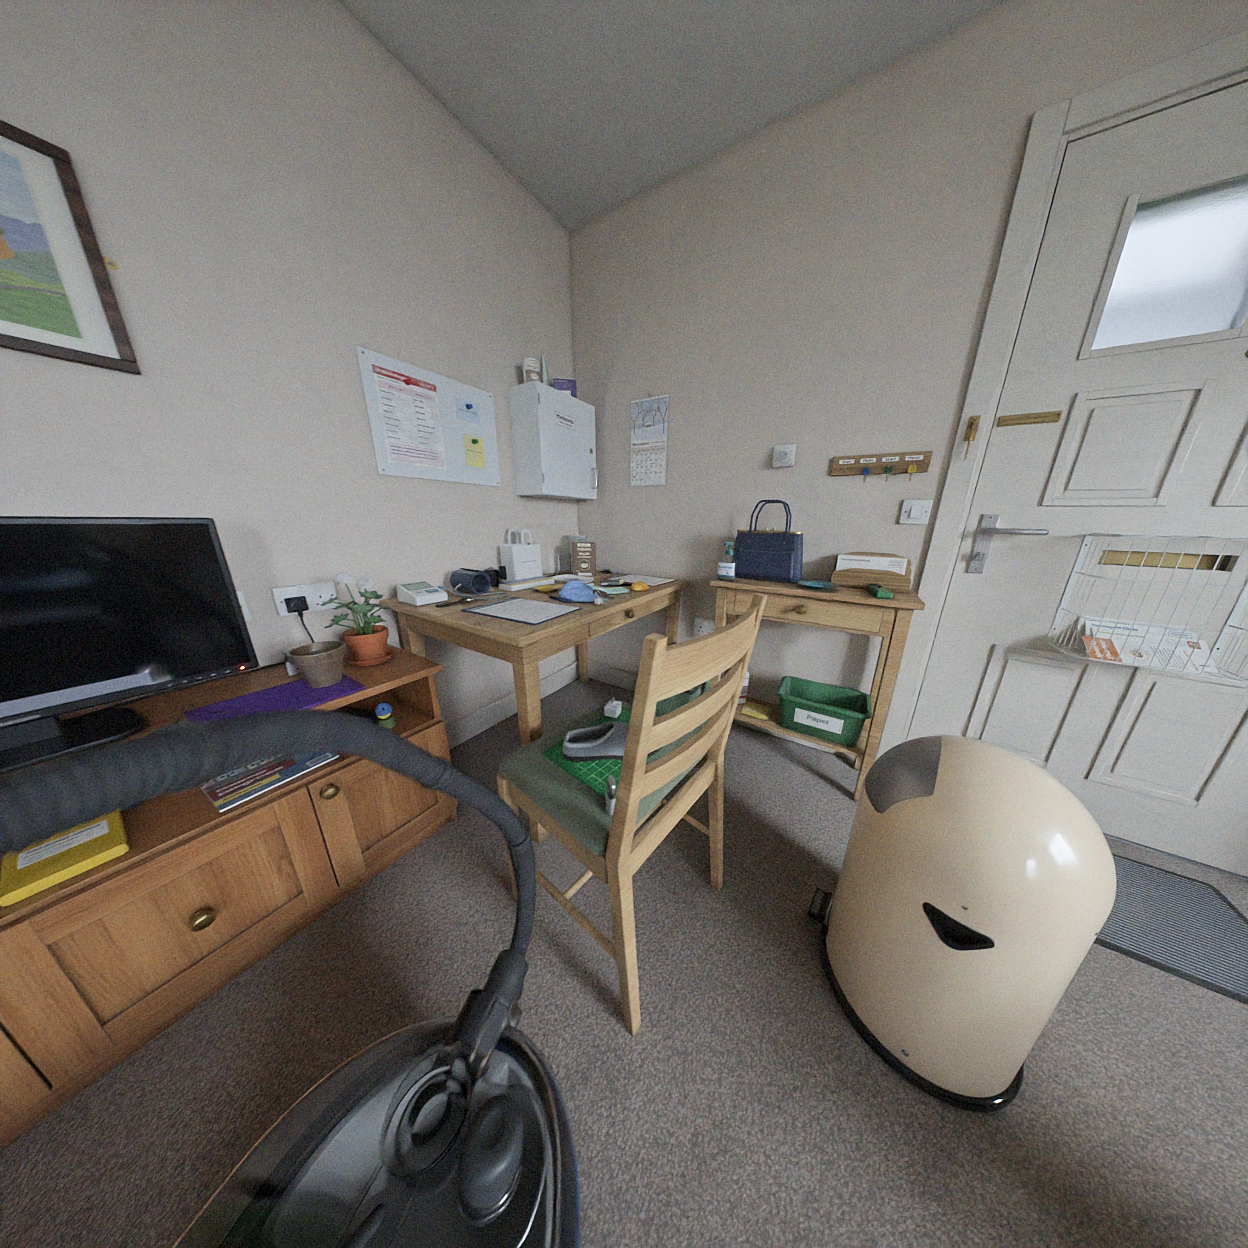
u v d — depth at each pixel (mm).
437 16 961
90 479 747
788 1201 538
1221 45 766
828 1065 676
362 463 1150
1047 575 1121
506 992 525
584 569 1844
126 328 753
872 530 1337
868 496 1318
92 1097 622
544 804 729
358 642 996
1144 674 1055
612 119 1207
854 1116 617
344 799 891
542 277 1612
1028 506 1107
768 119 1196
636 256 1556
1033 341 1023
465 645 1080
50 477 709
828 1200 539
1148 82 822
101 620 668
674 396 1614
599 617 1142
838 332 1252
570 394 1727
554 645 1036
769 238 1292
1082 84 878
